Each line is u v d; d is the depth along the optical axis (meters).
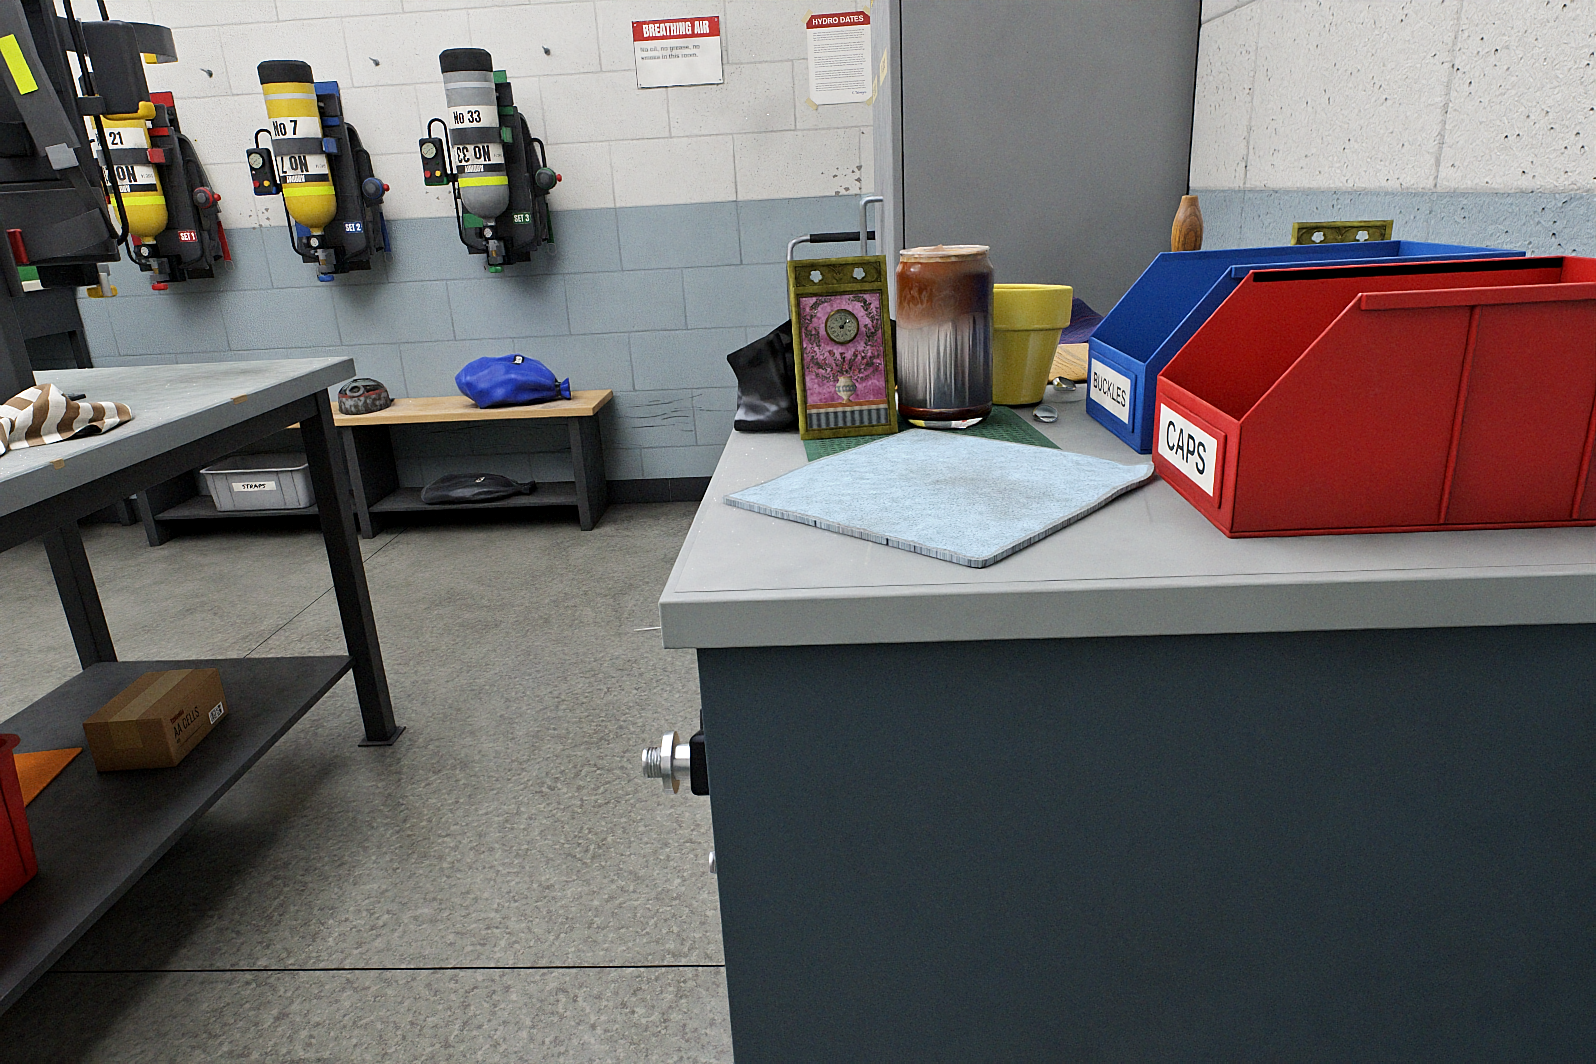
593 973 1.575
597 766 2.149
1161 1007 0.573
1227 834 0.535
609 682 2.519
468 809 2.021
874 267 0.773
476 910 1.730
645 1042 1.441
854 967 0.574
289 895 1.795
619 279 3.695
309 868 1.866
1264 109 1.231
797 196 3.575
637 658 2.641
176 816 1.657
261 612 3.088
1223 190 1.378
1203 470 0.560
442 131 3.556
